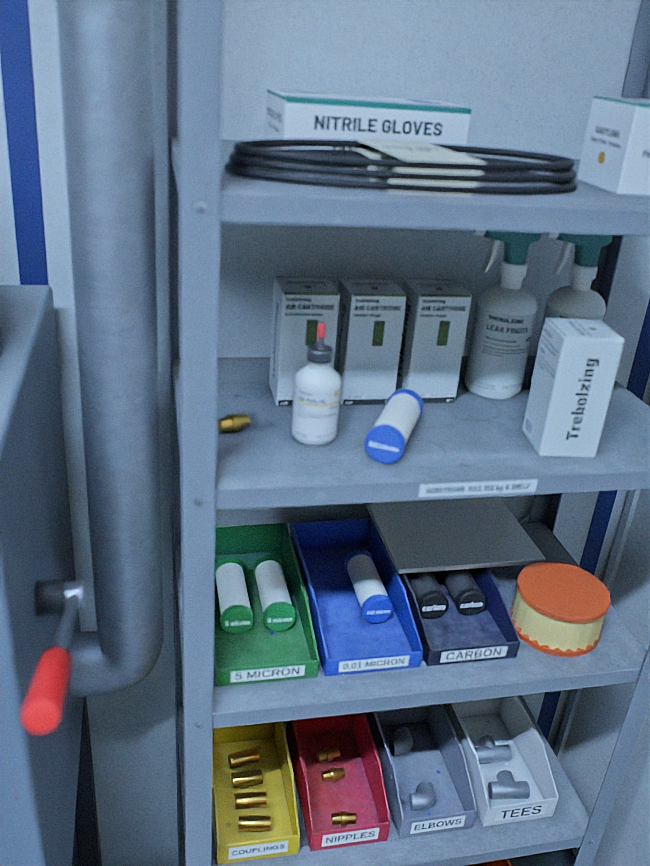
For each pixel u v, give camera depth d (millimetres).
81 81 831
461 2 1089
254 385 1143
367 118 971
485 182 840
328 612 1227
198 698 1011
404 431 965
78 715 1291
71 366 1208
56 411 1114
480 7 1097
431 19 1091
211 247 757
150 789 1652
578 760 1749
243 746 1455
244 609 1147
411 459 978
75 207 900
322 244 1204
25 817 817
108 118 847
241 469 925
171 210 1118
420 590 1230
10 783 792
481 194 836
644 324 1385
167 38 996
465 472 959
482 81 1143
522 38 1127
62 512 1154
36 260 1125
